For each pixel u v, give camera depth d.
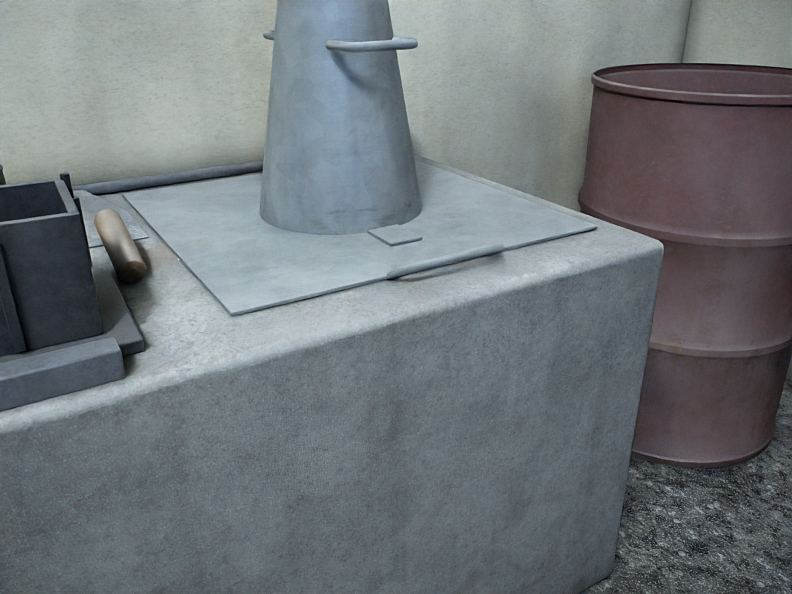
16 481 0.488
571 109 1.390
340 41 0.706
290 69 0.759
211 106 1.022
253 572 0.631
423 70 1.185
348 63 0.746
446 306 0.643
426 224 0.822
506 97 1.296
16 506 0.494
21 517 0.499
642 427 1.205
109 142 0.967
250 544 0.618
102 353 0.502
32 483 0.494
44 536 0.513
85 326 0.545
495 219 0.837
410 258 0.722
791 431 1.297
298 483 0.622
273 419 0.584
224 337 0.576
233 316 0.612
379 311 0.619
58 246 0.515
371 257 0.726
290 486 0.619
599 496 0.890
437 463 0.709
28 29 0.873
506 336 0.696
